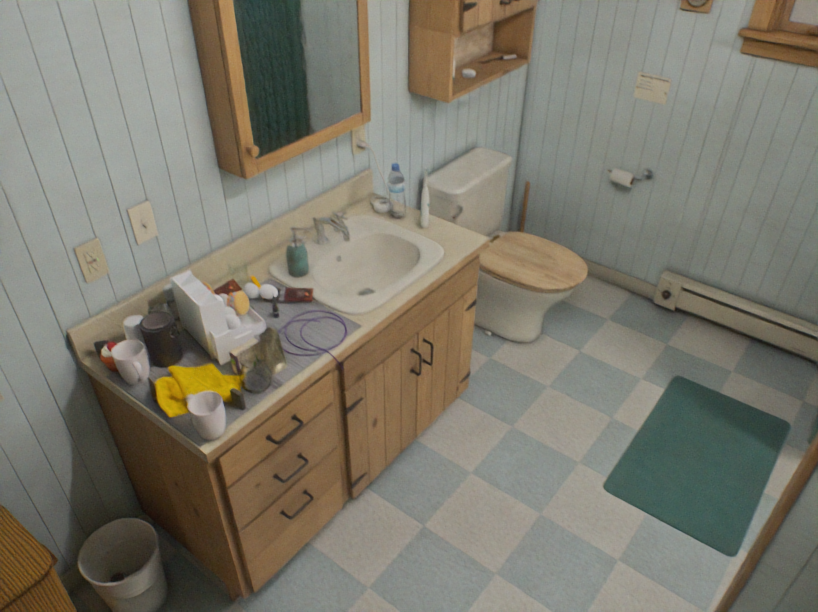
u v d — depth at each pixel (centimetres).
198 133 193.4
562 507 251.6
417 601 222.4
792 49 257.9
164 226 196.9
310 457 205.5
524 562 233.8
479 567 232.1
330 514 231.0
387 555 235.4
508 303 308.9
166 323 186.2
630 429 282.0
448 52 242.9
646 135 311.8
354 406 214.3
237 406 175.0
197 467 176.0
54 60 154.3
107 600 207.1
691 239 323.5
